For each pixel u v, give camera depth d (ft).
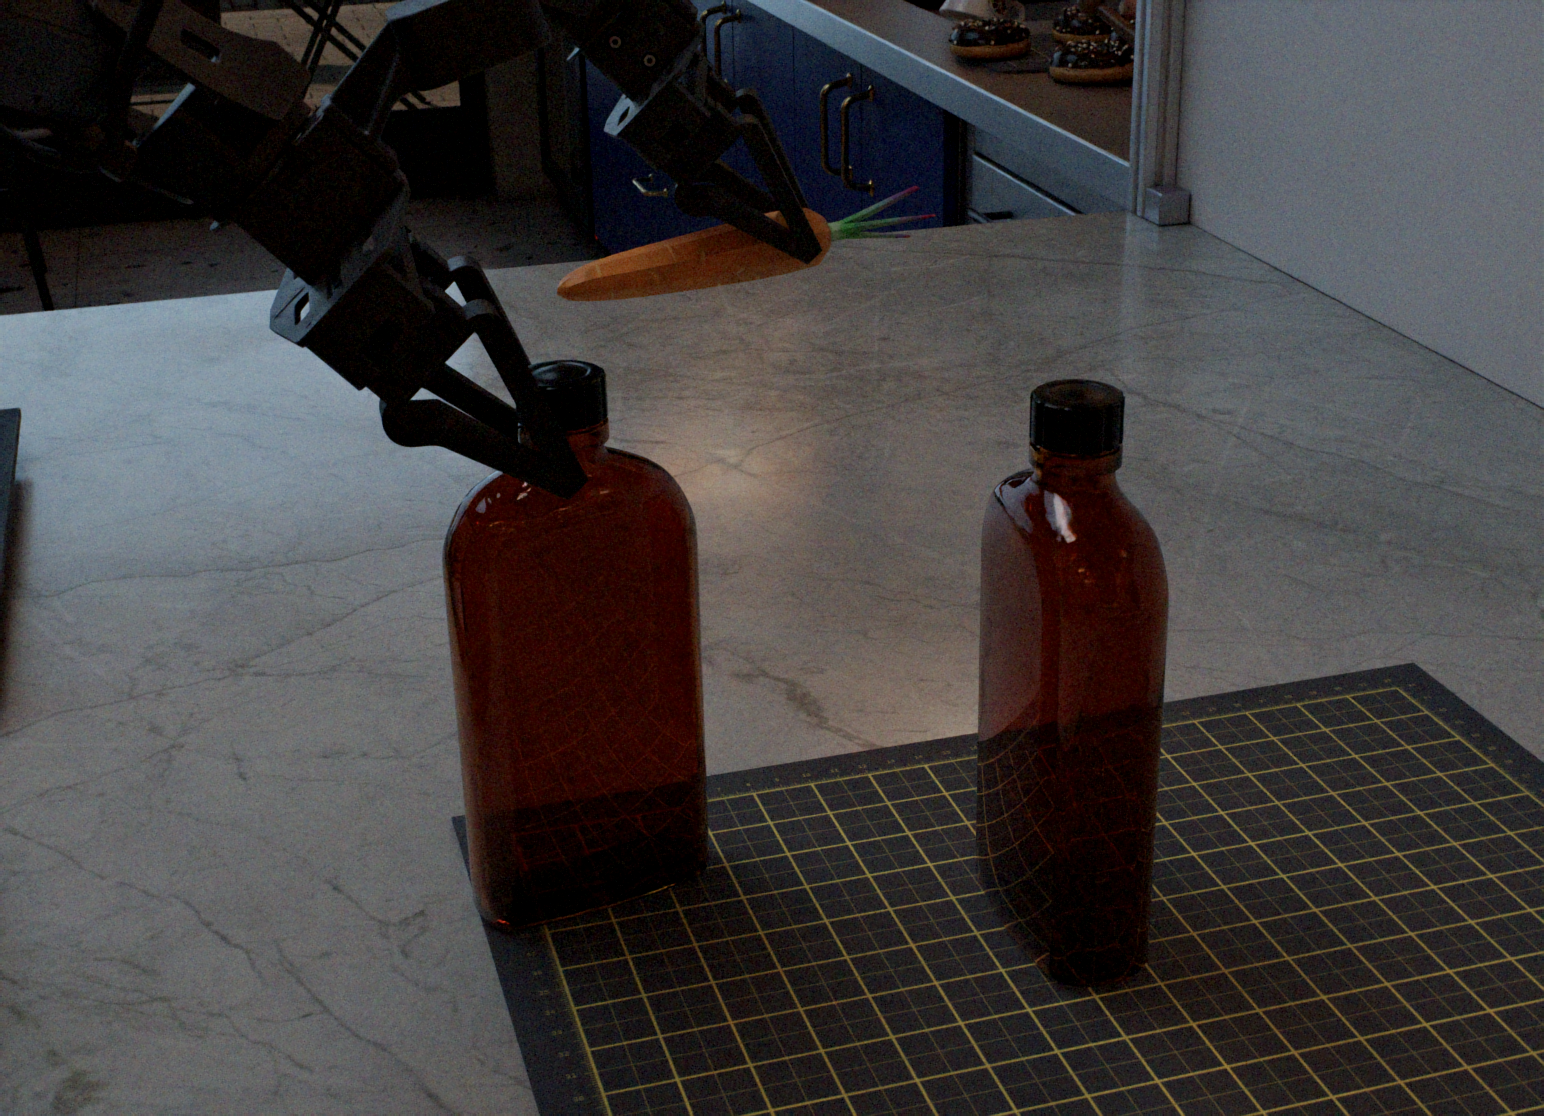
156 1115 2.312
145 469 4.140
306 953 2.595
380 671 3.307
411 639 3.412
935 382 4.552
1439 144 4.570
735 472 4.076
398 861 2.788
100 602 3.563
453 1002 2.496
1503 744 3.020
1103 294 5.141
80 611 3.531
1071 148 6.847
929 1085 2.328
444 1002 2.497
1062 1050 2.382
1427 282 4.683
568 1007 2.471
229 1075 2.375
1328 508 3.863
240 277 16.187
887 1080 2.337
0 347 4.883
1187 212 5.729
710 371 4.644
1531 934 2.580
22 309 15.485
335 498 3.983
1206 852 2.765
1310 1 5.002
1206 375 4.568
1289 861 2.741
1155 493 3.944
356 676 3.292
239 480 4.077
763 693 3.218
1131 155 5.817
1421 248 4.688
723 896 2.685
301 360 4.759
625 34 3.240
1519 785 2.913
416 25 2.209
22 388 4.608
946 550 3.712
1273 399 4.418
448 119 18.221
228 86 2.205
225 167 2.239
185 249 16.970
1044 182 7.625
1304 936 2.583
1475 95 4.421
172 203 17.823
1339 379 4.530
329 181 2.269
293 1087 2.353
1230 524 3.801
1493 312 4.460
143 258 16.737
